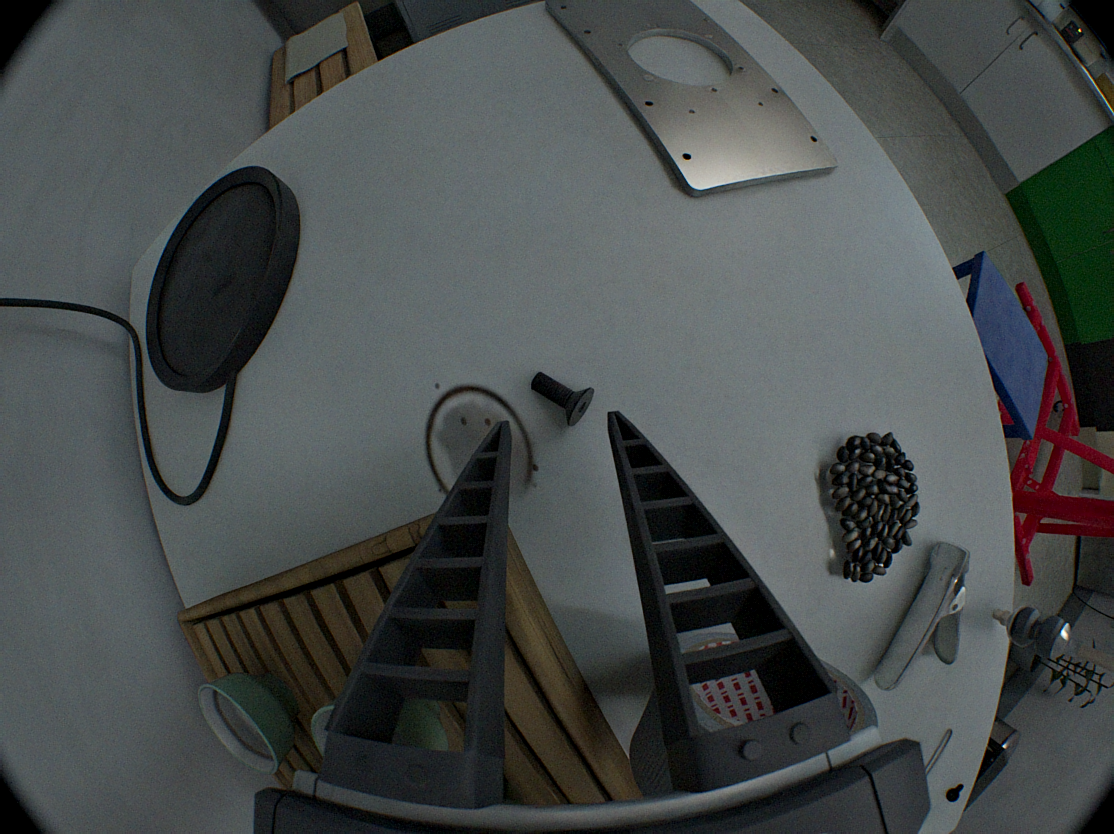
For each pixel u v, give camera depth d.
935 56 0.659
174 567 0.200
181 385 0.179
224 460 0.197
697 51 0.186
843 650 0.170
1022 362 0.409
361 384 0.191
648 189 0.185
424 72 0.198
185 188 0.317
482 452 0.138
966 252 0.839
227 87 0.399
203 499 0.198
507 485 0.135
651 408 0.182
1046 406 0.672
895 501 0.160
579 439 0.184
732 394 0.180
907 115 0.862
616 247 0.185
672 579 0.105
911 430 0.171
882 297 0.175
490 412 0.186
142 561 0.186
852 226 0.177
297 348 0.195
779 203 0.180
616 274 0.185
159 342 0.191
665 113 0.178
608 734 0.165
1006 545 0.160
